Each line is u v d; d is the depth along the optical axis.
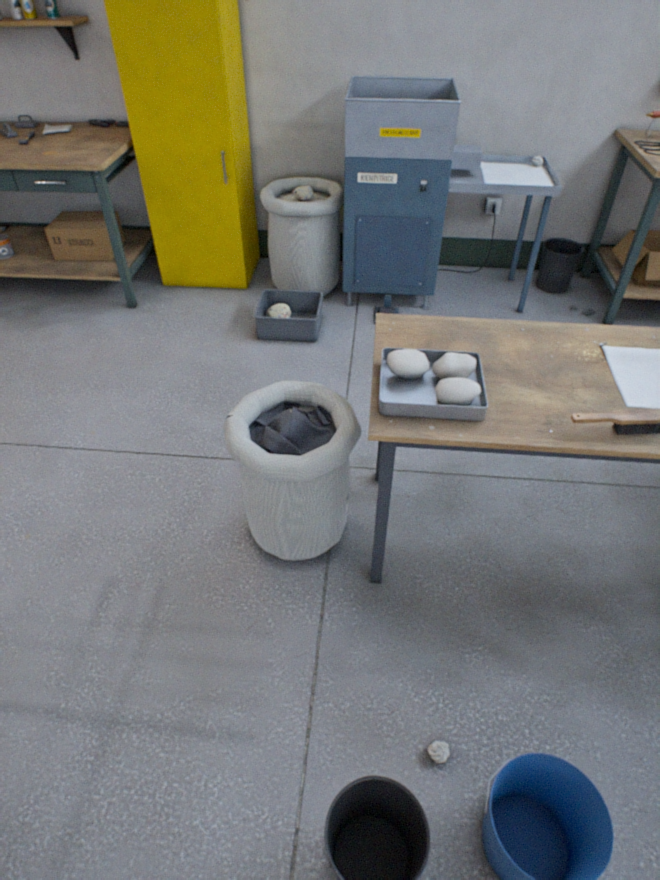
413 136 2.779
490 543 2.188
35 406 2.790
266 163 3.516
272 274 3.524
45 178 2.965
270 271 3.801
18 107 3.418
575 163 3.344
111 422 2.702
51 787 1.579
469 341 1.837
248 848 1.477
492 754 1.642
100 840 1.487
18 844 1.478
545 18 2.886
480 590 2.039
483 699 1.758
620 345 1.821
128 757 1.637
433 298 3.539
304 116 3.315
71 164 2.863
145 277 3.748
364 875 1.431
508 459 2.518
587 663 1.839
